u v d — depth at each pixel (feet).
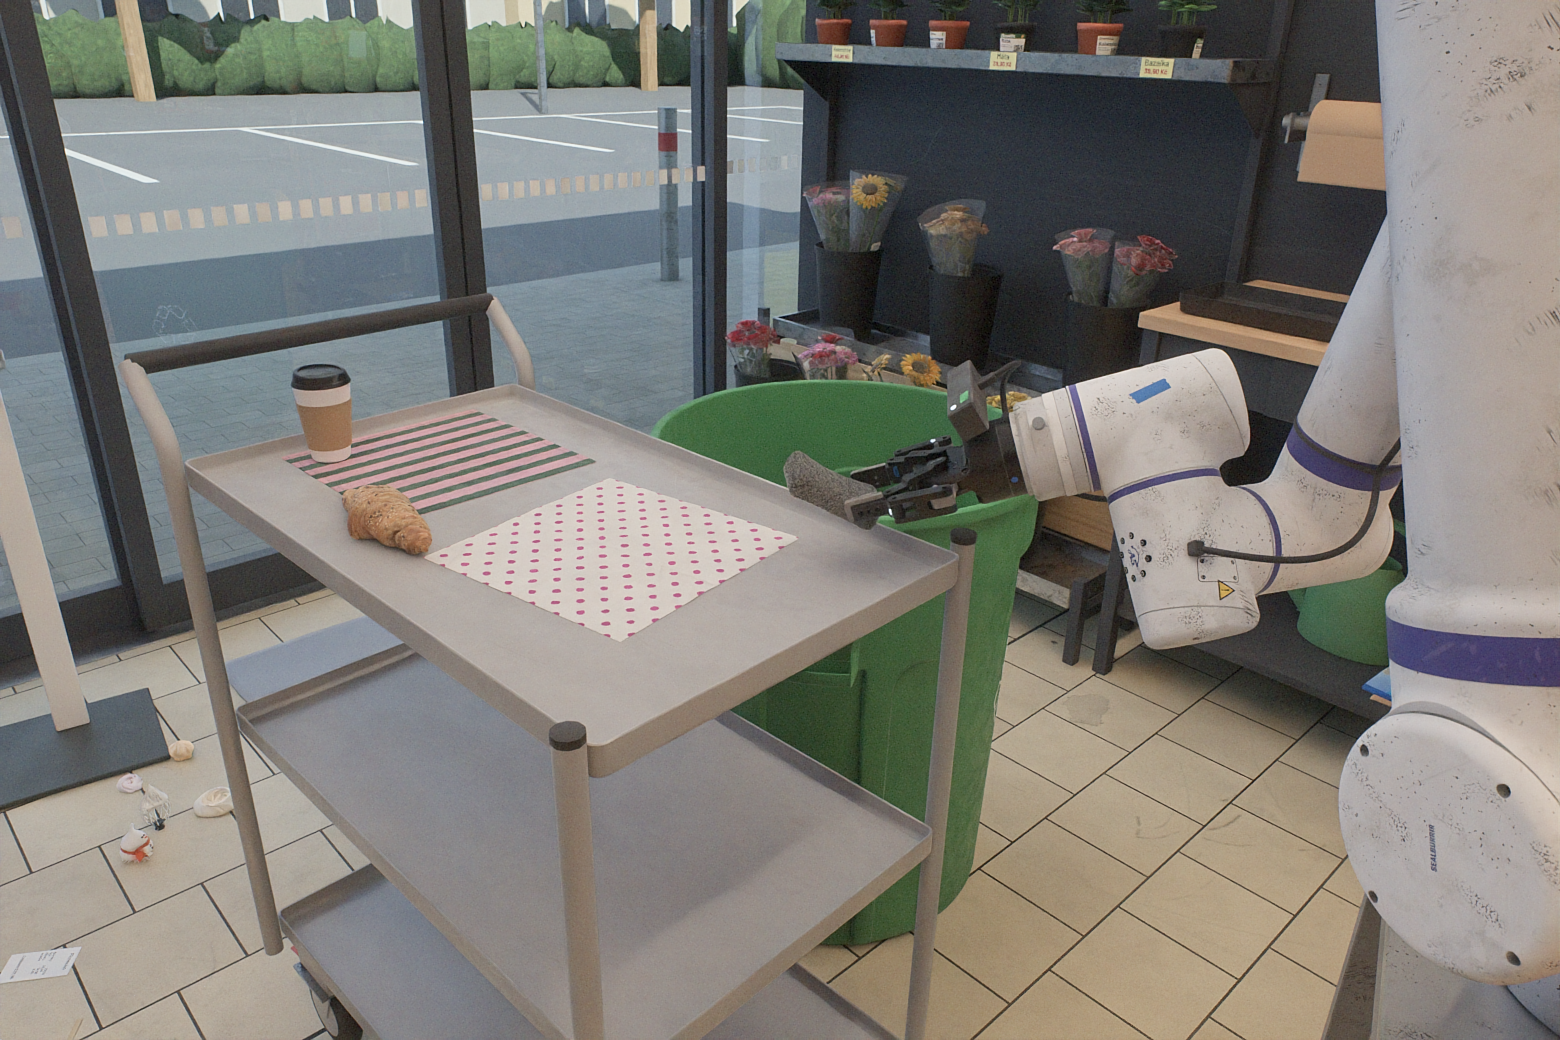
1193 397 3.126
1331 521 3.152
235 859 6.415
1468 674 2.068
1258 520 3.133
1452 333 2.068
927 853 3.954
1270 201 8.321
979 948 5.926
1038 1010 5.555
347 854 6.478
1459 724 2.081
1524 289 1.978
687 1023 3.161
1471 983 2.658
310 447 4.265
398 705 4.712
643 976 3.398
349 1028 5.084
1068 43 9.181
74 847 6.476
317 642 8.616
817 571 3.545
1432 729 2.114
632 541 3.700
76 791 6.942
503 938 3.525
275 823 6.711
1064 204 9.598
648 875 3.805
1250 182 8.287
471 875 3.783
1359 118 7.308
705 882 3.780
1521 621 1.996
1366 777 2.275
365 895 5.180
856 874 3.833
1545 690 1.986
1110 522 8.973
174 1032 5.314
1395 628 2.238
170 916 5.997
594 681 2.922
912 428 6.546
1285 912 6.217
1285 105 8.067
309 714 4.634
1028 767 7.405
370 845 3.815
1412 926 2.205
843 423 6.641
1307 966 5.856
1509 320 1.995
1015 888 6.350
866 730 5.234
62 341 7.933
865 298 10.867
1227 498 3.159
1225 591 3.035
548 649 3.066
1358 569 3.286
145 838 6.401
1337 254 8.071
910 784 5.504
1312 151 7.555
